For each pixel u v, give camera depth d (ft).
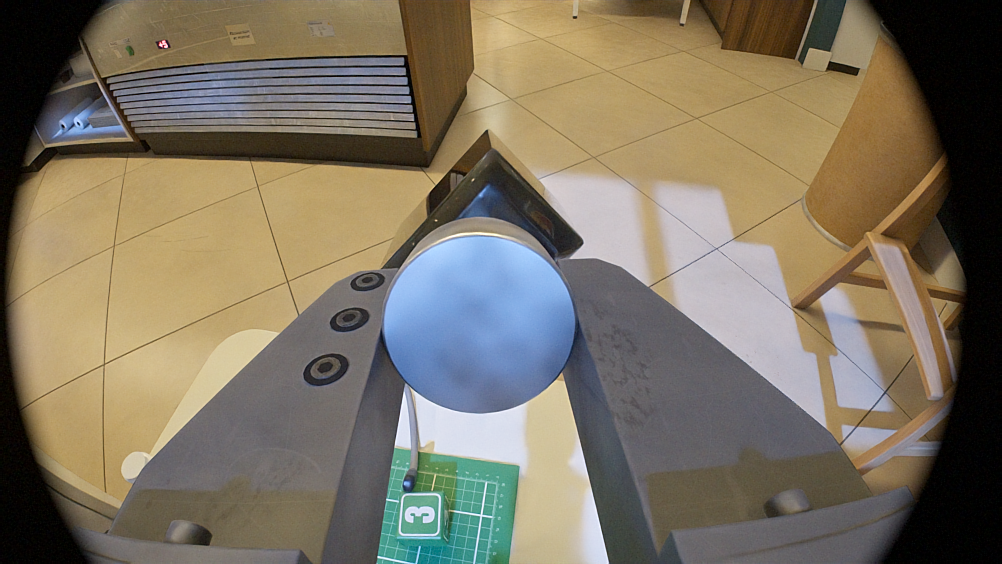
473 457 1.338
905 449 2.225
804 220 4.367
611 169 5.089
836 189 3.915
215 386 1.545
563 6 9.519
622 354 0.248
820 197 4.162
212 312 3.942
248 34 4.206
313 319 0.293
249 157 5.784
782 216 4.420
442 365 0.281
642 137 5.535
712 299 3.741
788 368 3.244
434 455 1.339
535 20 8.868
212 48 4.402
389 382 0.293
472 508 1.230
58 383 3.459
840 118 5.851
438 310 0.269
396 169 5.319
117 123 6.102
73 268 4.516
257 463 0.195
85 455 3.001
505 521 1.201
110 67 4.782
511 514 1.213
